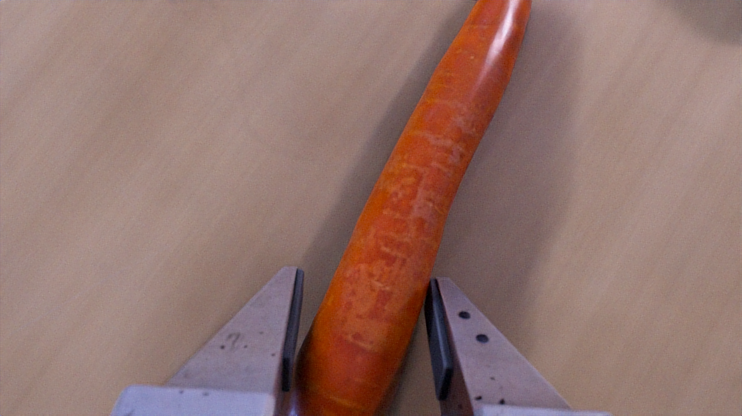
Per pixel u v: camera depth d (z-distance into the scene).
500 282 0.161
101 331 0.154
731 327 0.162
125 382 0.152
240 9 0.170
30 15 0.166
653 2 0.177
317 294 0.158
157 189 0.160
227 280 0.157
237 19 0.169
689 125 0.171
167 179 0.161
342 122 0.166
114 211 0.159
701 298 0.163
